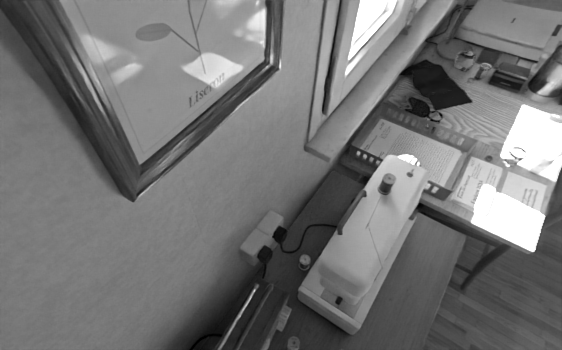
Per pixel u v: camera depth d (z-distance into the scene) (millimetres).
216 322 984
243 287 1050
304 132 849
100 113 312
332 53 756
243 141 600
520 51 1567
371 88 1018
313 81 744
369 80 1038
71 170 339
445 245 1086
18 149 290
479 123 1361
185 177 503
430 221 1133
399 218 797
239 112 544
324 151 877
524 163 1257
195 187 539
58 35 254
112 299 499
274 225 883
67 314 436
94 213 390
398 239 996
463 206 1144
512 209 1143
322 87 784
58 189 337
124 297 522
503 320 1706
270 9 462
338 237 762
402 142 1284
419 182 857
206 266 728
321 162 1134
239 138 583
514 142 1310
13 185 302
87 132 319
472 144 1244
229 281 907
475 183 1190
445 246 1084
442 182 1186
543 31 1580
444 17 1851
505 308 1738
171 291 645
